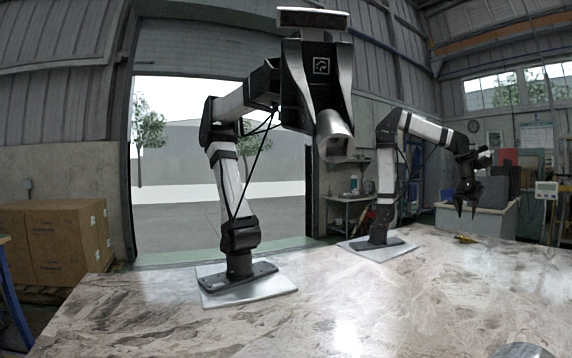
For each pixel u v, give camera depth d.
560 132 2.455
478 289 0.360
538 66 2.718
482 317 0.269
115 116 2.272
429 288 0.416
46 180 1.752
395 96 4.533
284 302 0.424
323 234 3.490
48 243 1.126
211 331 0.320
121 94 2.285
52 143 1.863
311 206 3.394
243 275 0.490
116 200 2.187
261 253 2.815
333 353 0.271
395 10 4.730
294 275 0.552
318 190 3.325
